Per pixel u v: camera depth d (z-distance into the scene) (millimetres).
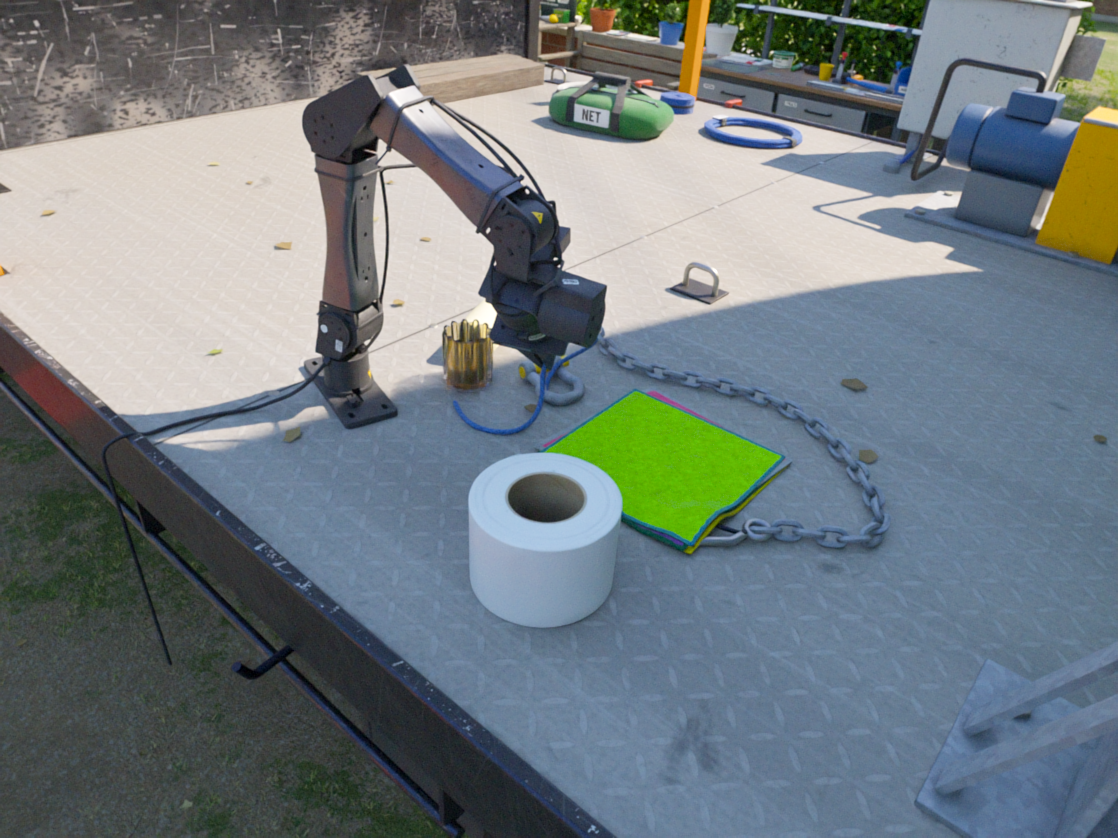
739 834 626
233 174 1921
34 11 1935
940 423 1154
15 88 1970
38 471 2452
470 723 684
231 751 1706
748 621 815
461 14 2955
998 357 1340
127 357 1181
